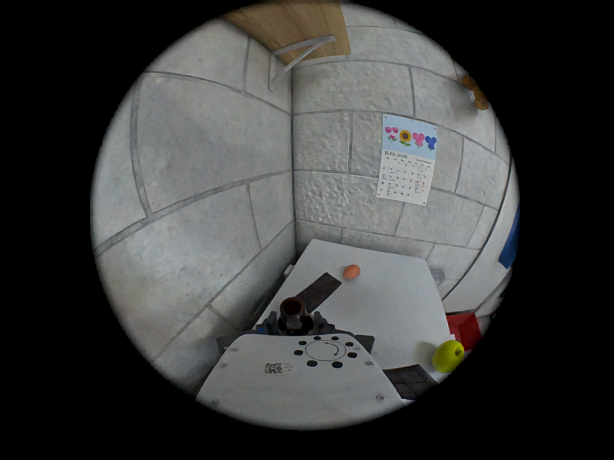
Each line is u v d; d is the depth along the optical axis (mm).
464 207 255
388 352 131
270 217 411
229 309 257
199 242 188
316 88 323
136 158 63
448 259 347
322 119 372
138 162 68
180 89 78
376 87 251
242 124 227
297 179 507
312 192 505
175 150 118
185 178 148
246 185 293
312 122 389
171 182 126
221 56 96
